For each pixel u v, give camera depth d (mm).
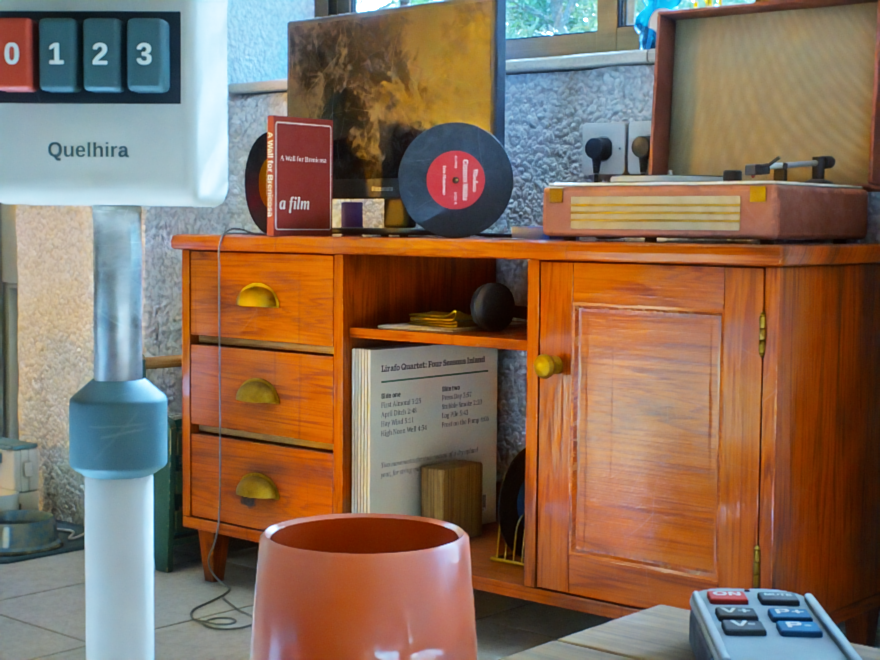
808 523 1970
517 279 2661
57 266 3163
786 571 1932
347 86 2620
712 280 1941
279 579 518
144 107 740
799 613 698
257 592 533
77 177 744
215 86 785
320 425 2427
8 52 724
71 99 741
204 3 756
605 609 2075
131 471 783
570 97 2567
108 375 790
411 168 2327
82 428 783
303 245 2408
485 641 2302
